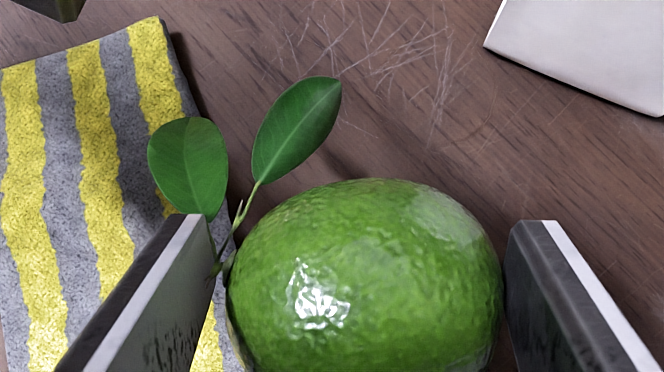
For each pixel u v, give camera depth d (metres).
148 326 0.079
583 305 0.075
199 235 0.104
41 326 0.238
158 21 0.262
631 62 0.205
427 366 0.086
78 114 0.261
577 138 0.248
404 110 0.258
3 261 0.238
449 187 0.248
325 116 0.135
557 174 0.245
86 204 0.239
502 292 0.098
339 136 0.257
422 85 0.260
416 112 0.257
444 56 0.262
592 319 0.072
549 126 0.251
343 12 0.272
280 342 0.086
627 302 0.230
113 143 0.255
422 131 0.255
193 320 0.101
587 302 0.076
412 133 0.255
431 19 0.267
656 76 0.207
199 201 0.119
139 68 0.258
